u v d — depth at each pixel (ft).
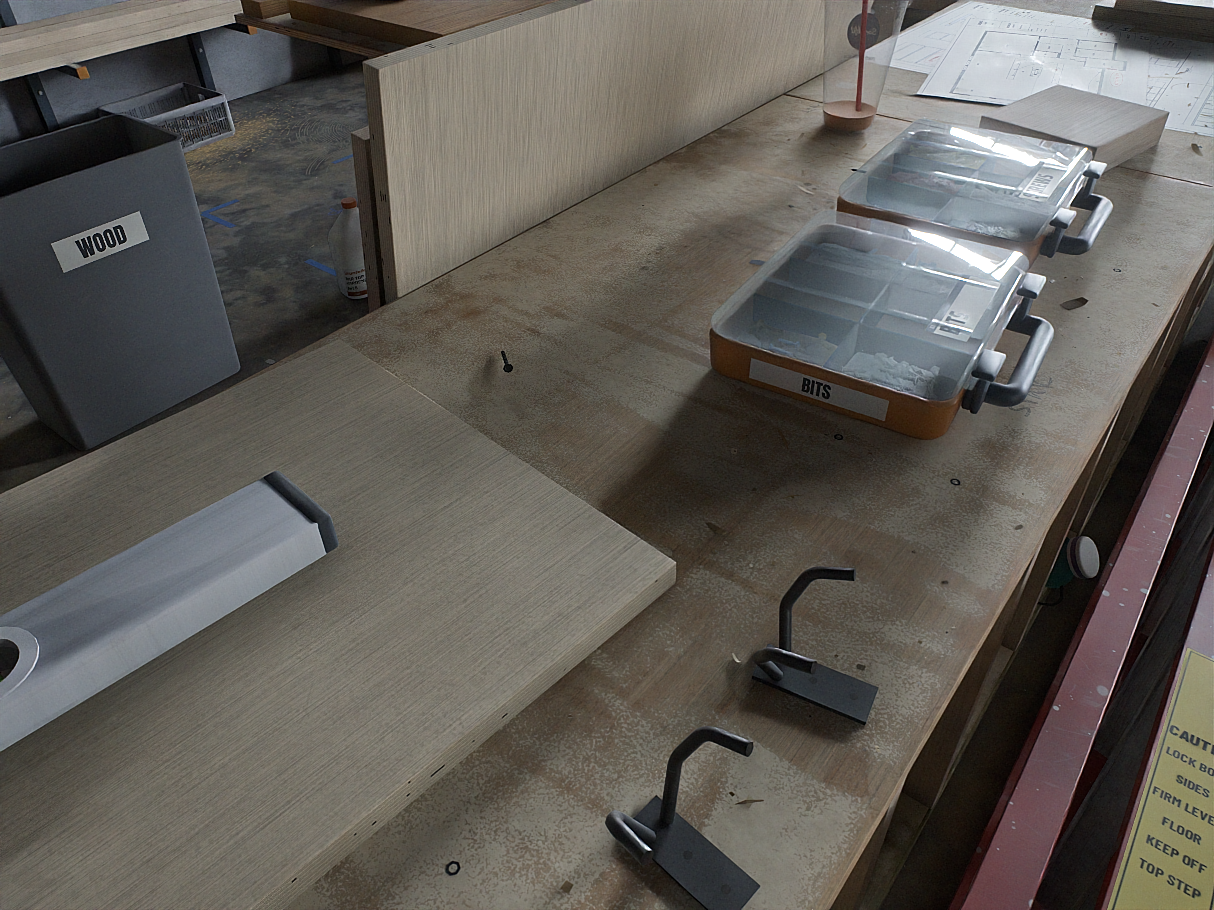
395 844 1.357
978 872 2.358
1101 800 3.723
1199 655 3.039
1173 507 3.775
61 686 1.374
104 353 6.848
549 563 1.722
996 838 2.443
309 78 14.408
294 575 1.708
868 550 1.819
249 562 1.536
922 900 4.307
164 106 12.456
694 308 2.571
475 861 1.335
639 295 2.633
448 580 1.692
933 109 3.821
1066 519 4.609
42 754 1.418
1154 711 3.371
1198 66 4.221
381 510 1.845
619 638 1.655
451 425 2.064
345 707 1.477
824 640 1.644
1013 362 2.333
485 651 1.562
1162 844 2.436
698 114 3.509
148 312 6.994
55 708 1.383
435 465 1.954
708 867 1.318
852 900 3.039
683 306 2.581
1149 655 4.391
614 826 1.194
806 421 2.153
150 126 6.844
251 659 1.556
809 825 1.370
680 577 1.768
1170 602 4.133
